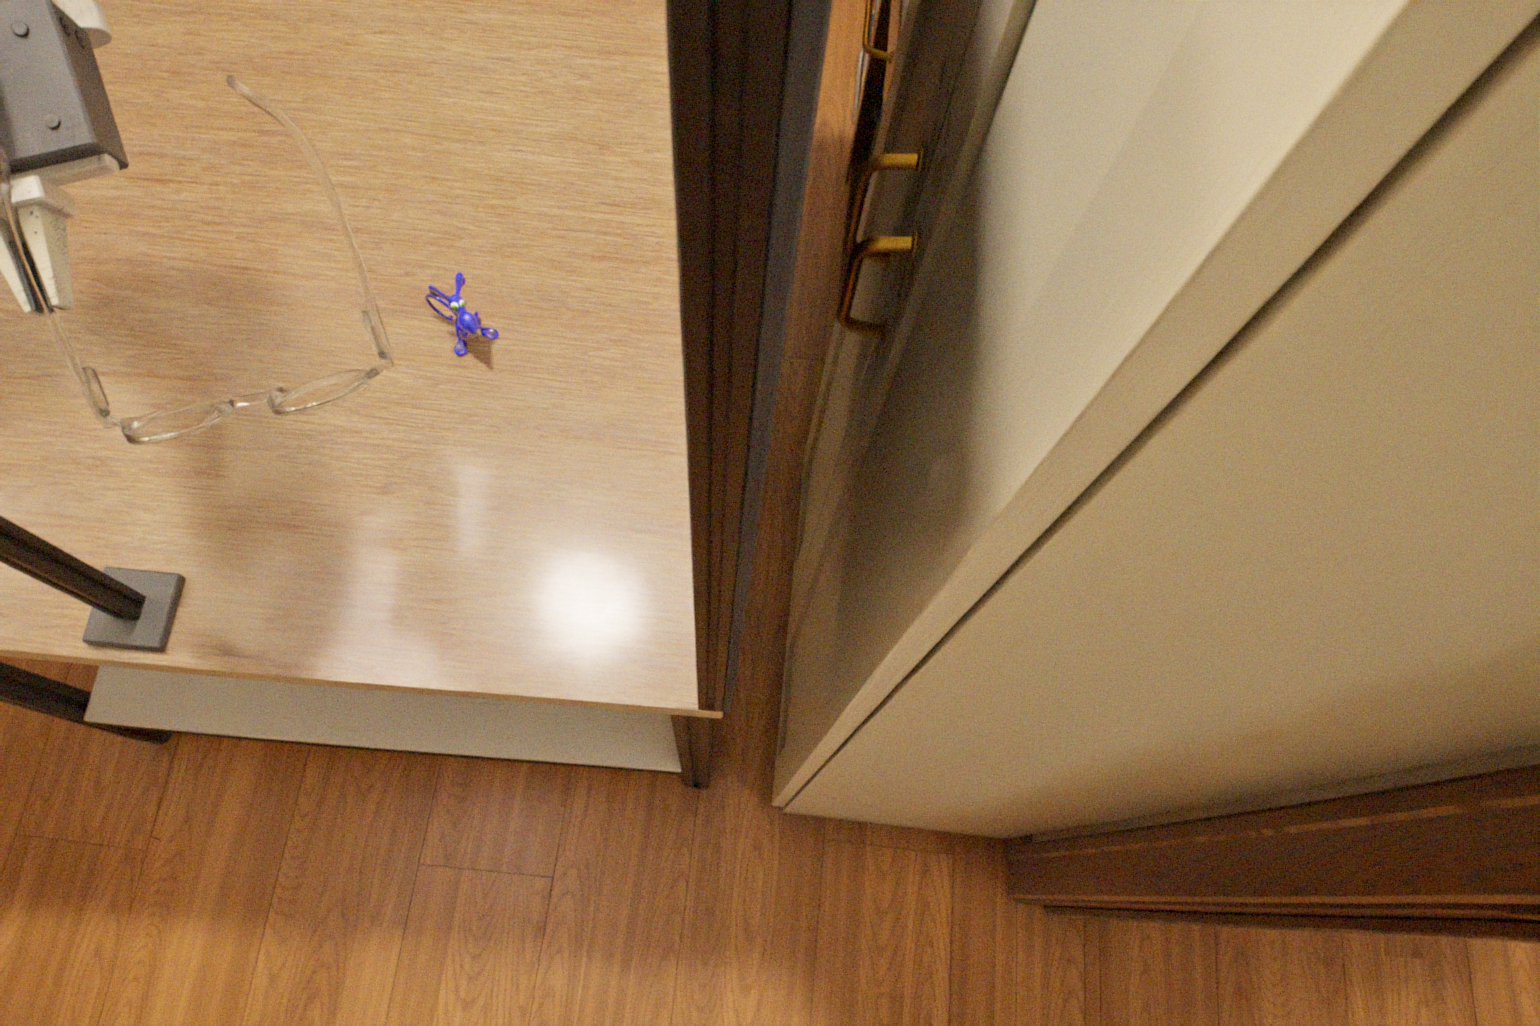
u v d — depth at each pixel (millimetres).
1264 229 182
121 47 977
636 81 996
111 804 1464
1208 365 232
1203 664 459
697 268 224
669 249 931
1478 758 612
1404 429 240
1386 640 398
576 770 1516
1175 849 973
